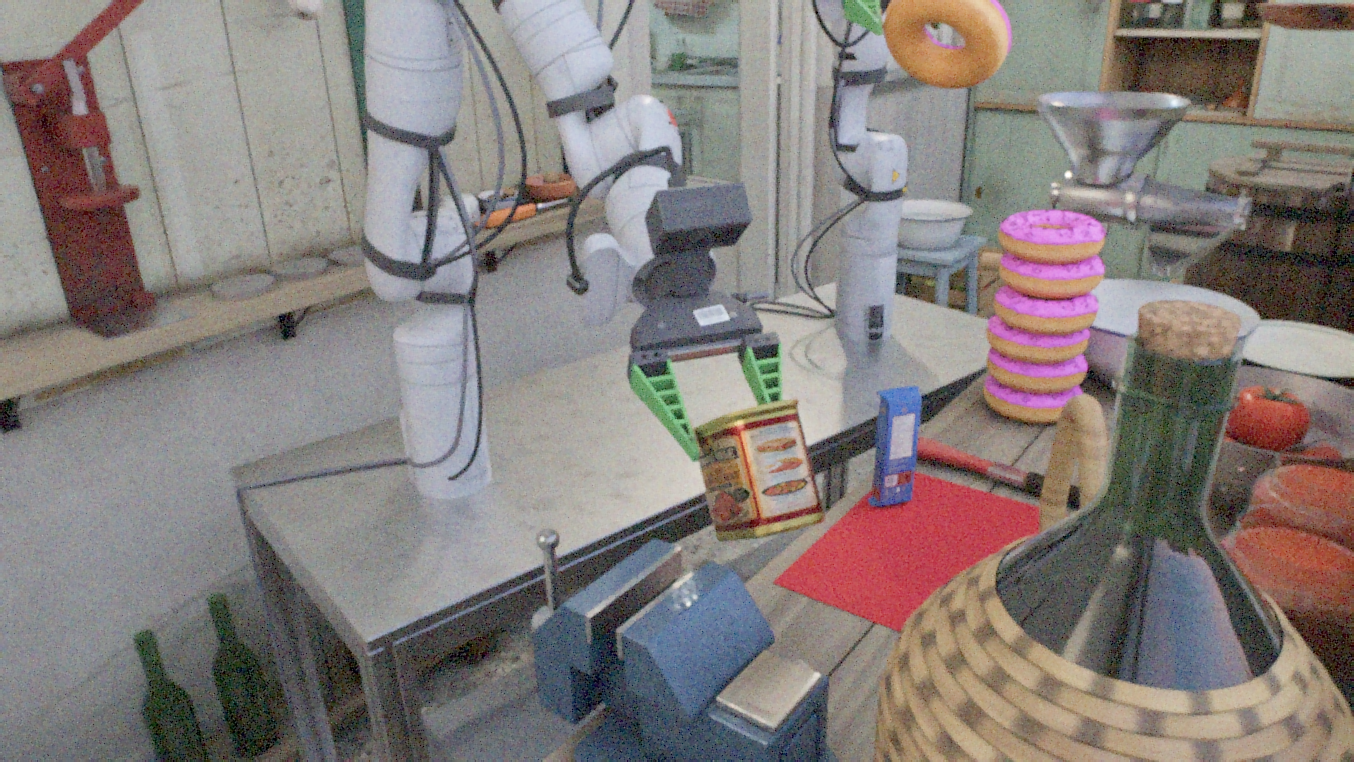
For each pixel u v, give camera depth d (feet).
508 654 6.235
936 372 4.614
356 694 5.458
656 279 2.408
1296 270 6.821
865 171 4.682
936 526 2.716
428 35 2.745
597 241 2.326
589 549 3.300
